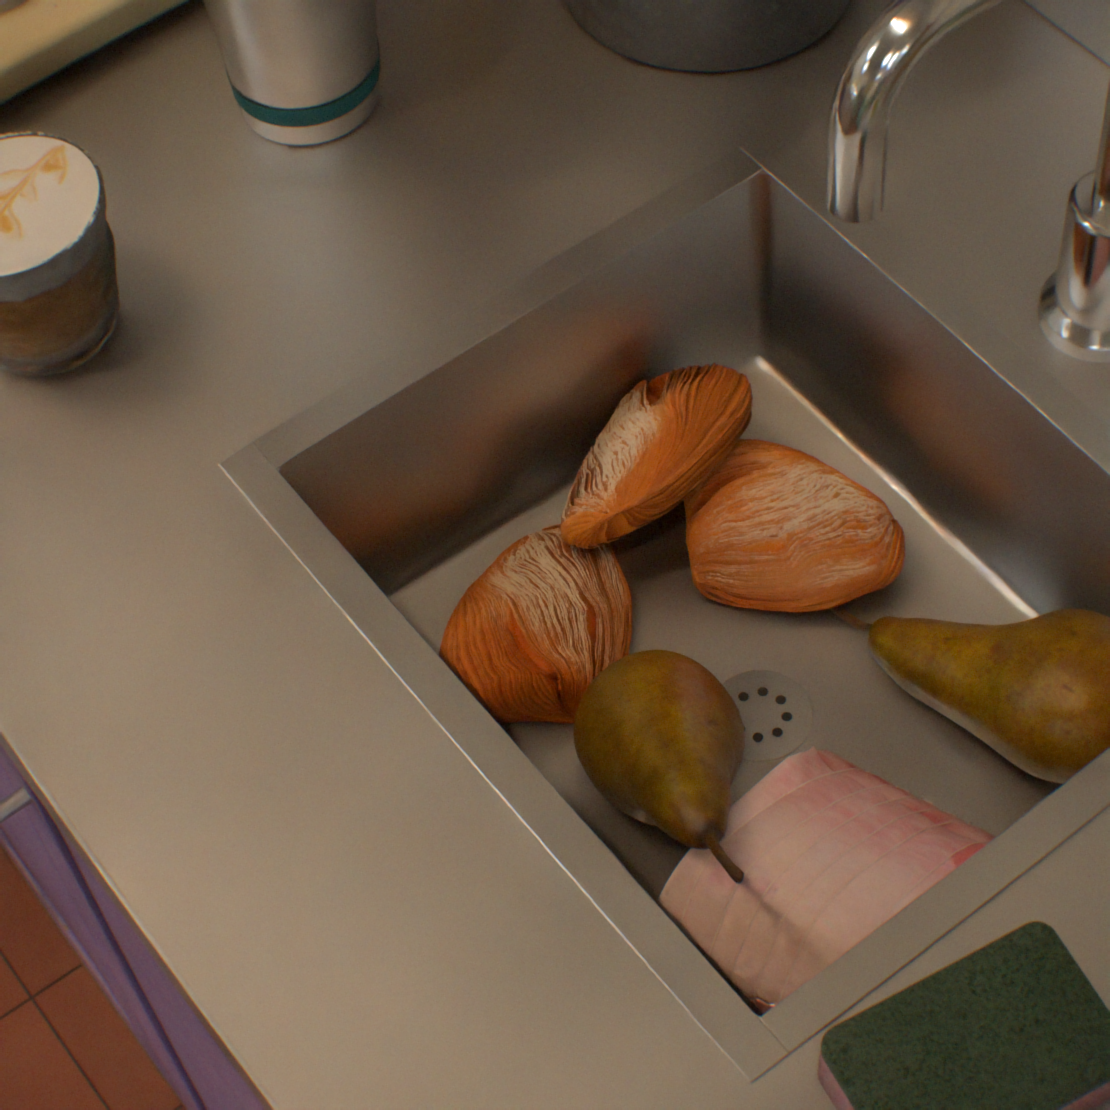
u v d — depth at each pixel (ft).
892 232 3.417
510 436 3.564
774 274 3.675
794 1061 2.705
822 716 3.479
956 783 3.401
